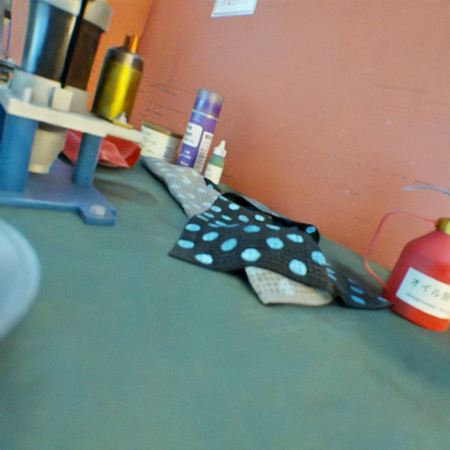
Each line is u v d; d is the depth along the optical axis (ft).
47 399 0.391
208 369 0.552
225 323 0.706
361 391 0.638
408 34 1.861
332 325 0.883
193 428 0.430
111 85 1.130
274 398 0.539
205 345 0.611
